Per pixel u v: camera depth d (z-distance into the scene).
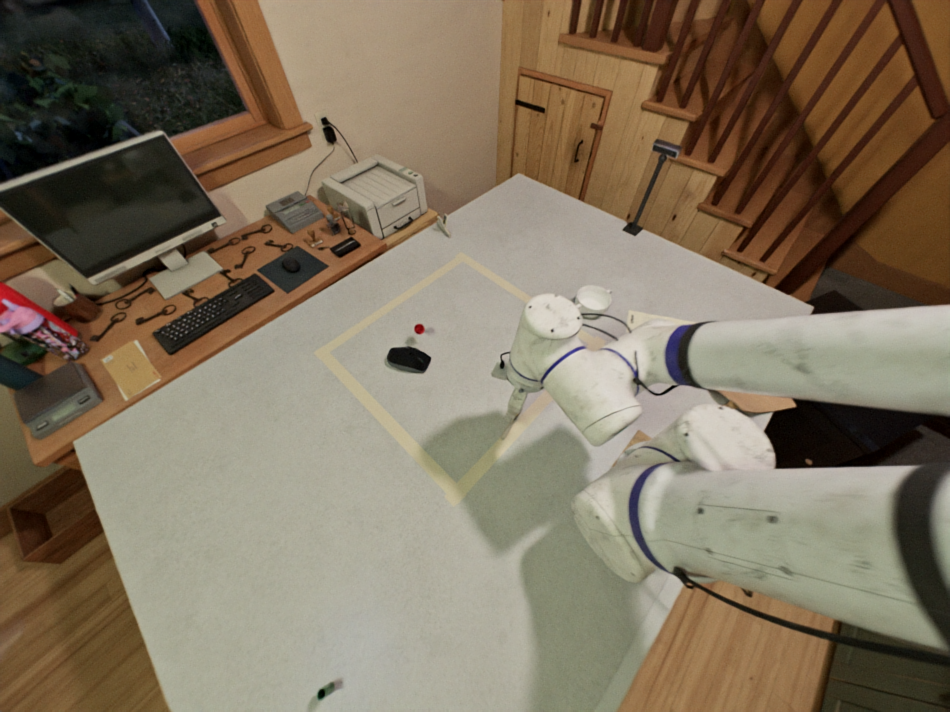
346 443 0.894
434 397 0.967
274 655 0.654
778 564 0.301
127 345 1.171
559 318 0.547
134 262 1.229
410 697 0.618
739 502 0.348
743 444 0.575
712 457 0.564
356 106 1.653
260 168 1.480
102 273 1.180
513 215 1.456
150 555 0.753
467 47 1.925
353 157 1.784
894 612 0.229
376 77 1.647
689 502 0.411
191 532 0.779
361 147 1.786
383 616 0.686
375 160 1.748
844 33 1.771
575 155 2.142
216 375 1.021
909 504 0.227
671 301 1.160
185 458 0.878
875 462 1.628
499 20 1.982
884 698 0.957
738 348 0.416
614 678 0.630
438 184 2.341
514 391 0.729
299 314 1.155
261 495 0.823
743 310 1.132
